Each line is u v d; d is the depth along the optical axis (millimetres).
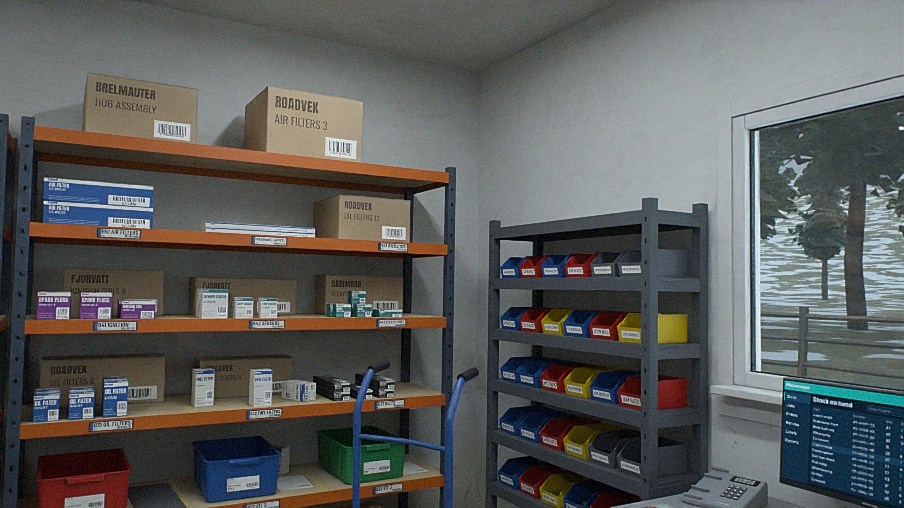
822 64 2197
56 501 2487
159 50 3159
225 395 3055
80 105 2991
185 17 3221
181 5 3153
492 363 3227
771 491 2295
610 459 2557
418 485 3163
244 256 3319
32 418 2522
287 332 3412
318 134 3022
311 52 3523
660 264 2494
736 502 2102
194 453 3076
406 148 3777
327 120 3046
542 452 2864
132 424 2576
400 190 3716
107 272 2837
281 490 2947
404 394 3240
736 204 2453
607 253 2739
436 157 3869
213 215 3254
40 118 2914
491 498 3199
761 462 2332
